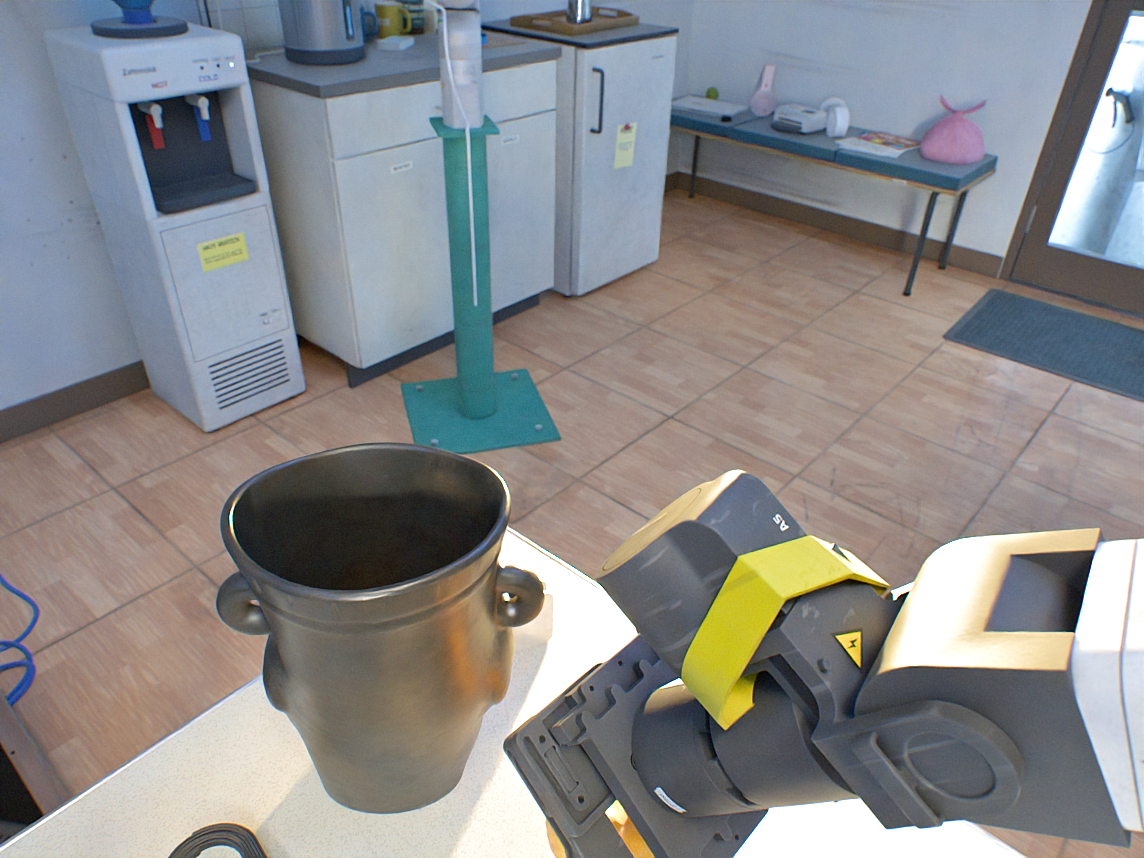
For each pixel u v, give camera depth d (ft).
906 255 11.157
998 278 10.564
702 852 1.170
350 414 7.503
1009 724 0.711
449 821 1.583
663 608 0.933
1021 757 0.715
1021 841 4.316
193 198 6.183
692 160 12.865
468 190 6.259
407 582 1.149
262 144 7.119
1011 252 10.334
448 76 5.832
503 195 8.078
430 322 7.999
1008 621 0.754
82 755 4.569
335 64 6.750
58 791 4.008
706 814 1.121
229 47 5.971
